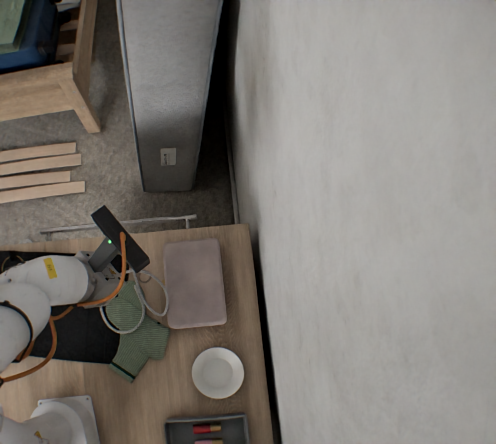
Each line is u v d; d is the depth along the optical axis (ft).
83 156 5.926
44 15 4.789
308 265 1.420
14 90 4.750
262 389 2.794
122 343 2.831
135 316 2.887
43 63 4.829
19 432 1.867
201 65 3.103
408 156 0.605
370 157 0.764
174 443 2.654
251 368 2.835
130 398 2.744
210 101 6.237
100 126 6.019
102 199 5.743
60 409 2.469
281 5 1.390
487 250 0.423
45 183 5.737
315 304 1.356
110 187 5.797
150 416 2.713
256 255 3.398
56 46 5.300
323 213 1.158
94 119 5.696
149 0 2.378
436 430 0.545
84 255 2.271
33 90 4.834
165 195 5.784
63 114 6.127
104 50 6.497
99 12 6.756
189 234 3.100
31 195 5.659
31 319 1.606
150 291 2.970
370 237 0.806
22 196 5.648
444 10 0.439
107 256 2.196
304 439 1.742
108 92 6.253
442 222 0.522
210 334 2.896
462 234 0.475
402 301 0.671
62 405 2.479
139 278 2.990
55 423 2.248
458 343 0.492
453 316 0.504
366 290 0.851
